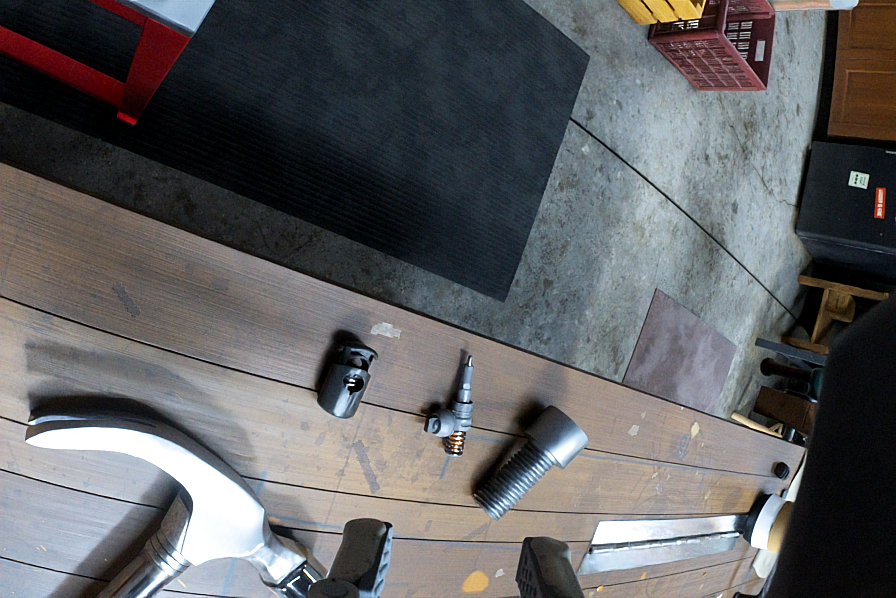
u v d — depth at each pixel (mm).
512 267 1450
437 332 269
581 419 343
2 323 158
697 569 518
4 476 164
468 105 1281
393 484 272
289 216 1101
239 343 216
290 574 221
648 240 1757
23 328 164
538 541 152
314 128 1088
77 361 178
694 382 2101
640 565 434
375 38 1116
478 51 1265
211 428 215
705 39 1442
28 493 171
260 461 230
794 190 2395
